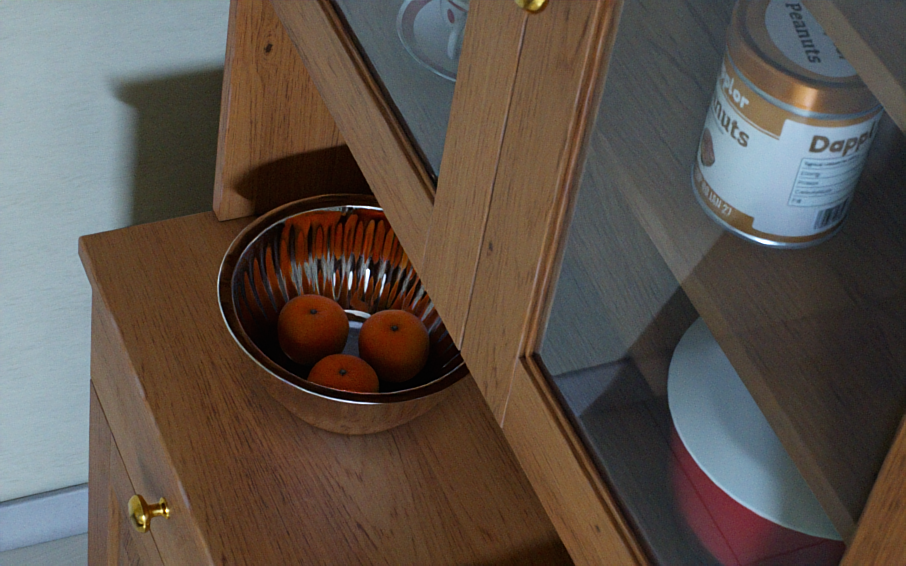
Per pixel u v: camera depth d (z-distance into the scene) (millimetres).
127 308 1872
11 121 2235
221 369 1837
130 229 1940
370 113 1544
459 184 1413
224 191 1935
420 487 1777
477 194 1388
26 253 2380
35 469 2648
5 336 2460
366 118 1554
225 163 1911
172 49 2258
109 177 2351
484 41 1332
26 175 2298
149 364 1830
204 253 1932
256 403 1816
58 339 2500
